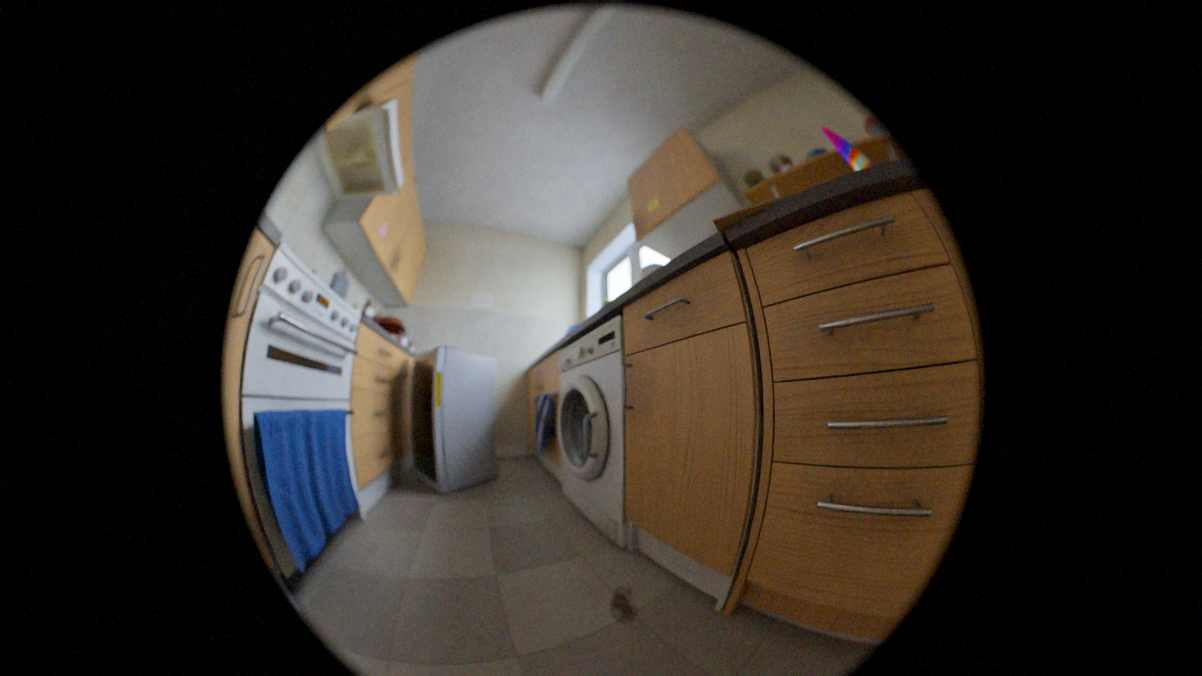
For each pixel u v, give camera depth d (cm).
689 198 67.0
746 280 33.2
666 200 79.0
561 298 229.6
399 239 86.3
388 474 77.1
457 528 62.2
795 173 32.4
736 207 65.1
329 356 31.4
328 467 24.2
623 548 62.4
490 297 186.7
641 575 47.5
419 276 145.0
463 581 36.1
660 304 52.7
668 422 49.4
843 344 18.5
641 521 54.6
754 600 25.8
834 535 15.1
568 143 97.5
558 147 100.4
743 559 28.3
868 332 14.5
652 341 55.4
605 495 71.0
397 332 99.8
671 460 47.6
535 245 214.8
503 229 192.4
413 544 43.0
